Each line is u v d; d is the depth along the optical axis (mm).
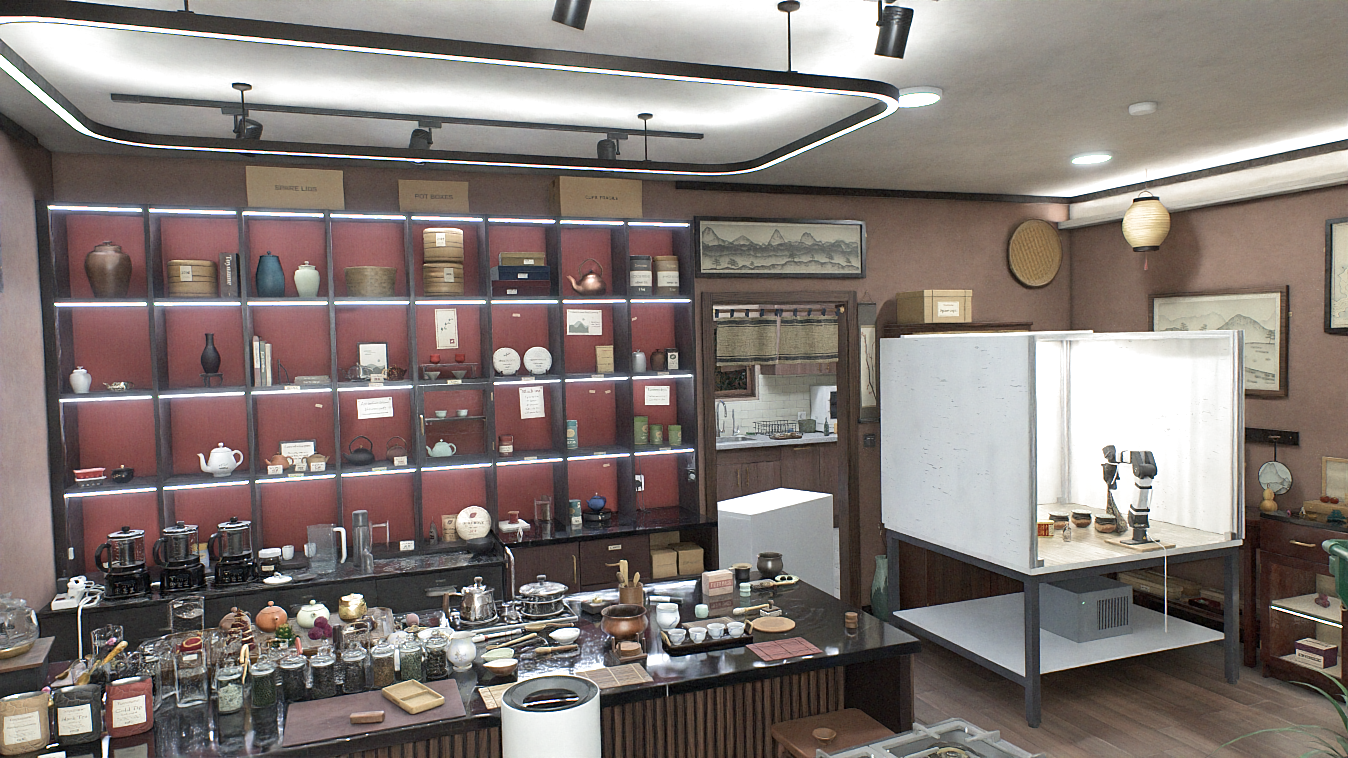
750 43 2784
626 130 3853
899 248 5708
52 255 3863
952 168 4977
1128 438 5139
